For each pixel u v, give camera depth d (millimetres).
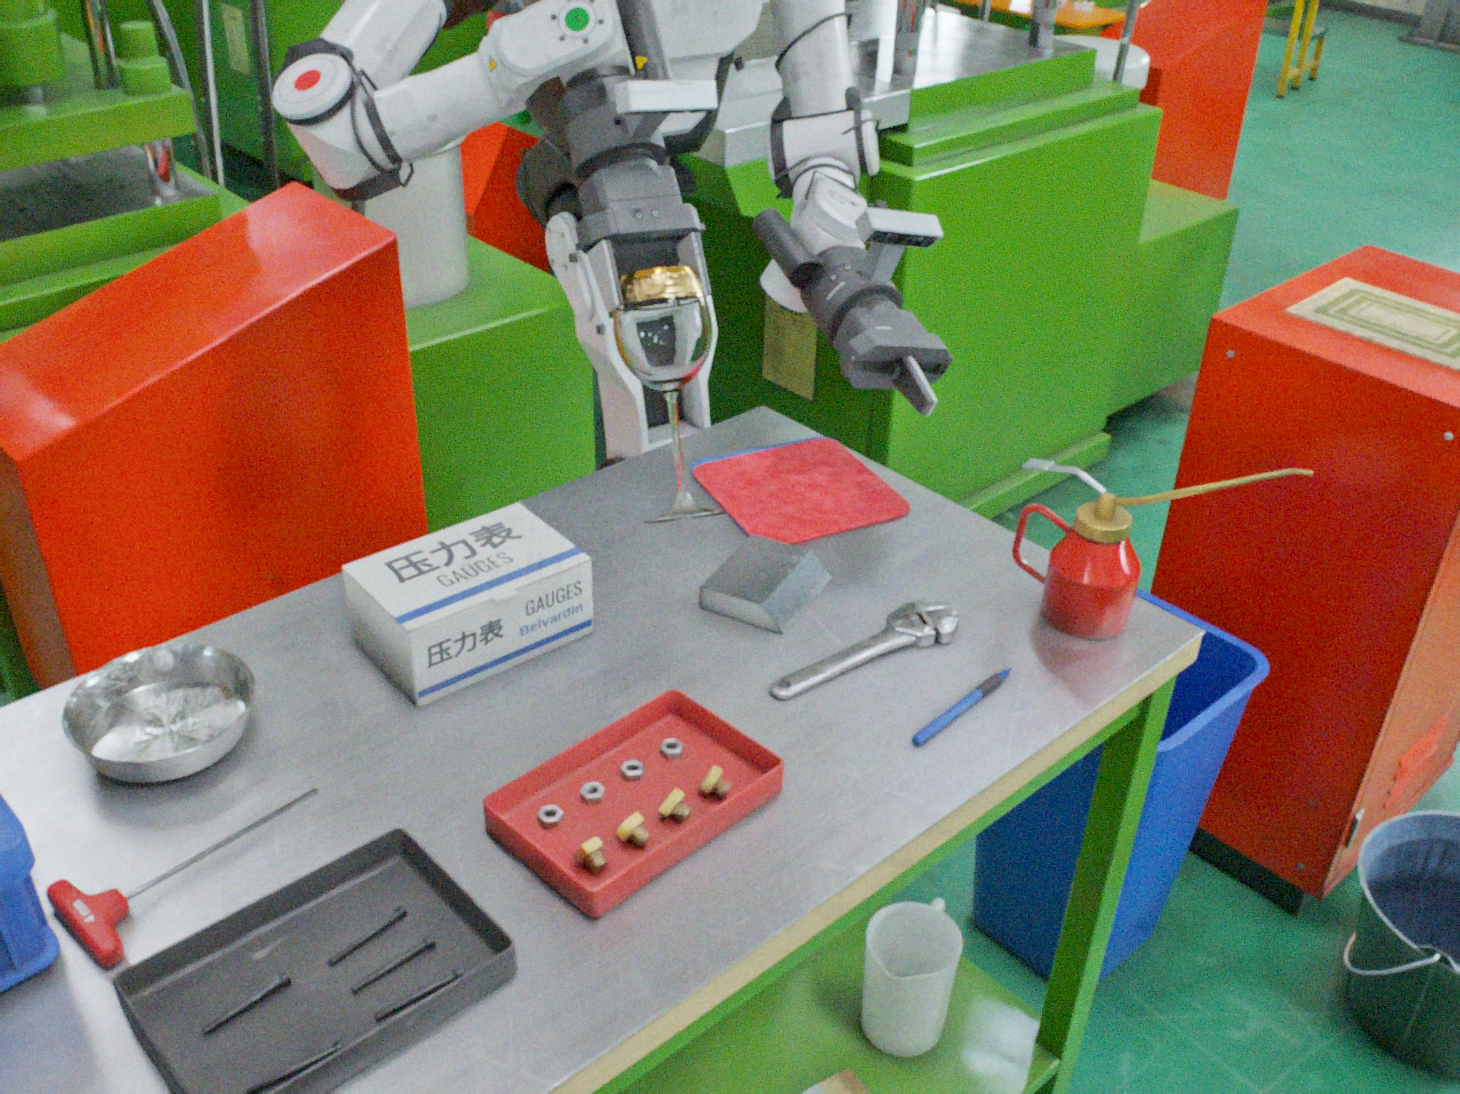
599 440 3302
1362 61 7044
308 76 1285
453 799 1071
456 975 913
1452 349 1751
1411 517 1712
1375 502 1742
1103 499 1231
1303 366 1751
